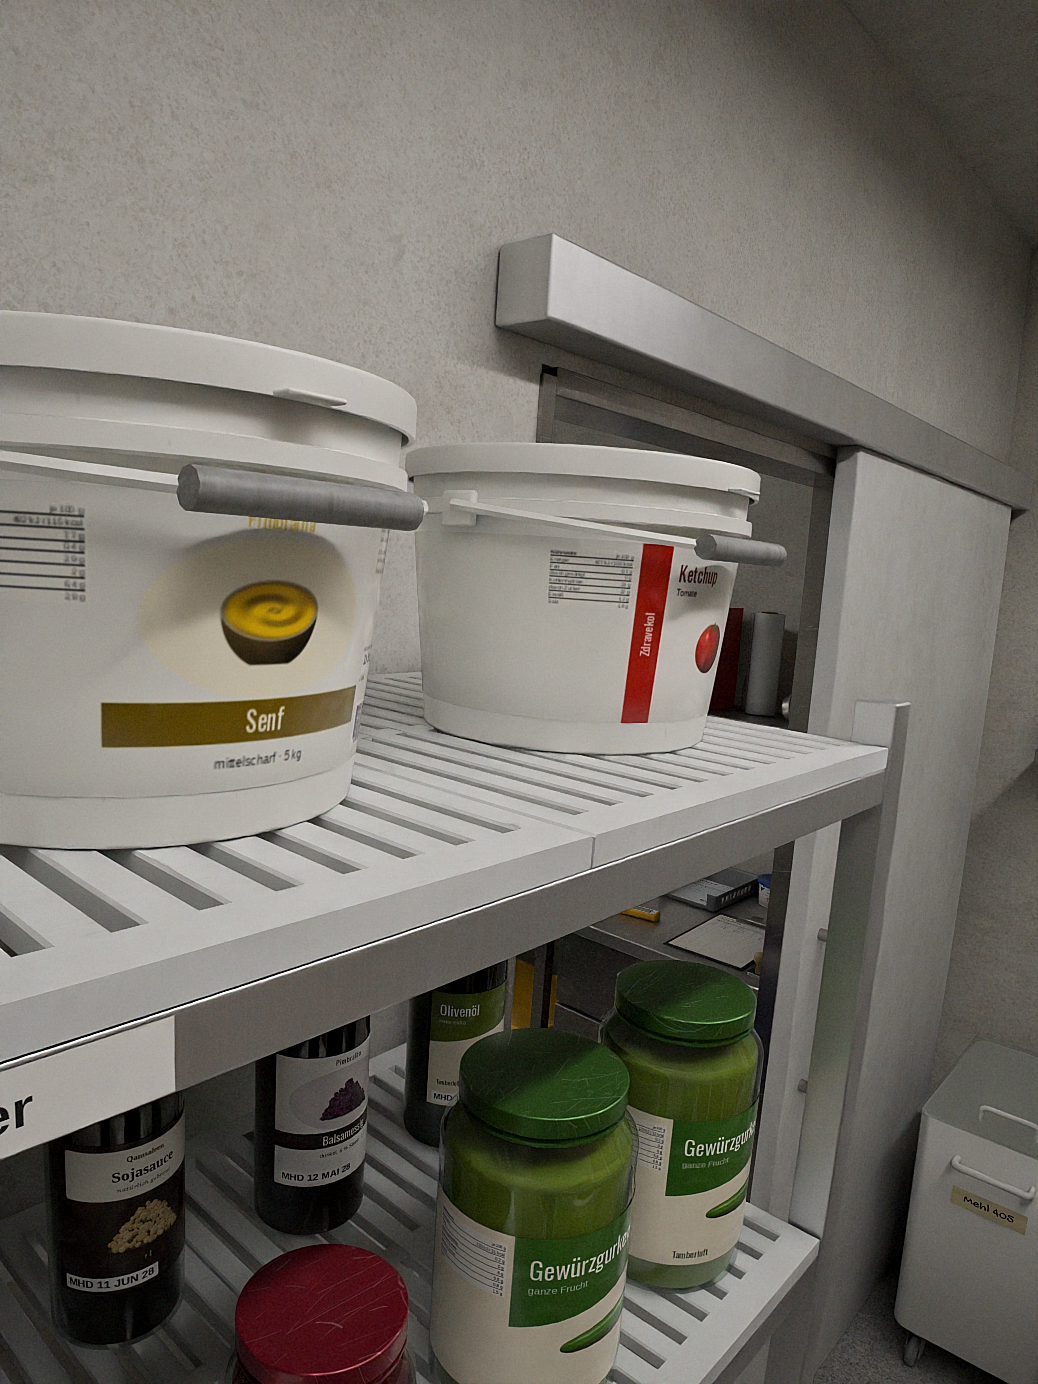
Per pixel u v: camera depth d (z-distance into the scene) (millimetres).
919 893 2113
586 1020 2568
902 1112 2299
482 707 543
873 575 1619
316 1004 277
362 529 354
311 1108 632
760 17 1203
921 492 1749
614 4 981
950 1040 2558
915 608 1812
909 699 1860
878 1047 2052
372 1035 926
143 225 642
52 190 593
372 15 756
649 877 412
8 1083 208
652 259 1096
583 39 952
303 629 335
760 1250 665
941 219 1795
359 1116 660
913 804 1979
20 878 283
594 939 2521
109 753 305
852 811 593
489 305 906
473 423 913
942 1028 2572
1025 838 2404
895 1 1357
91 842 311
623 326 955
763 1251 664
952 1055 2556
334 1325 407
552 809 411
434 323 857
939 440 1736
